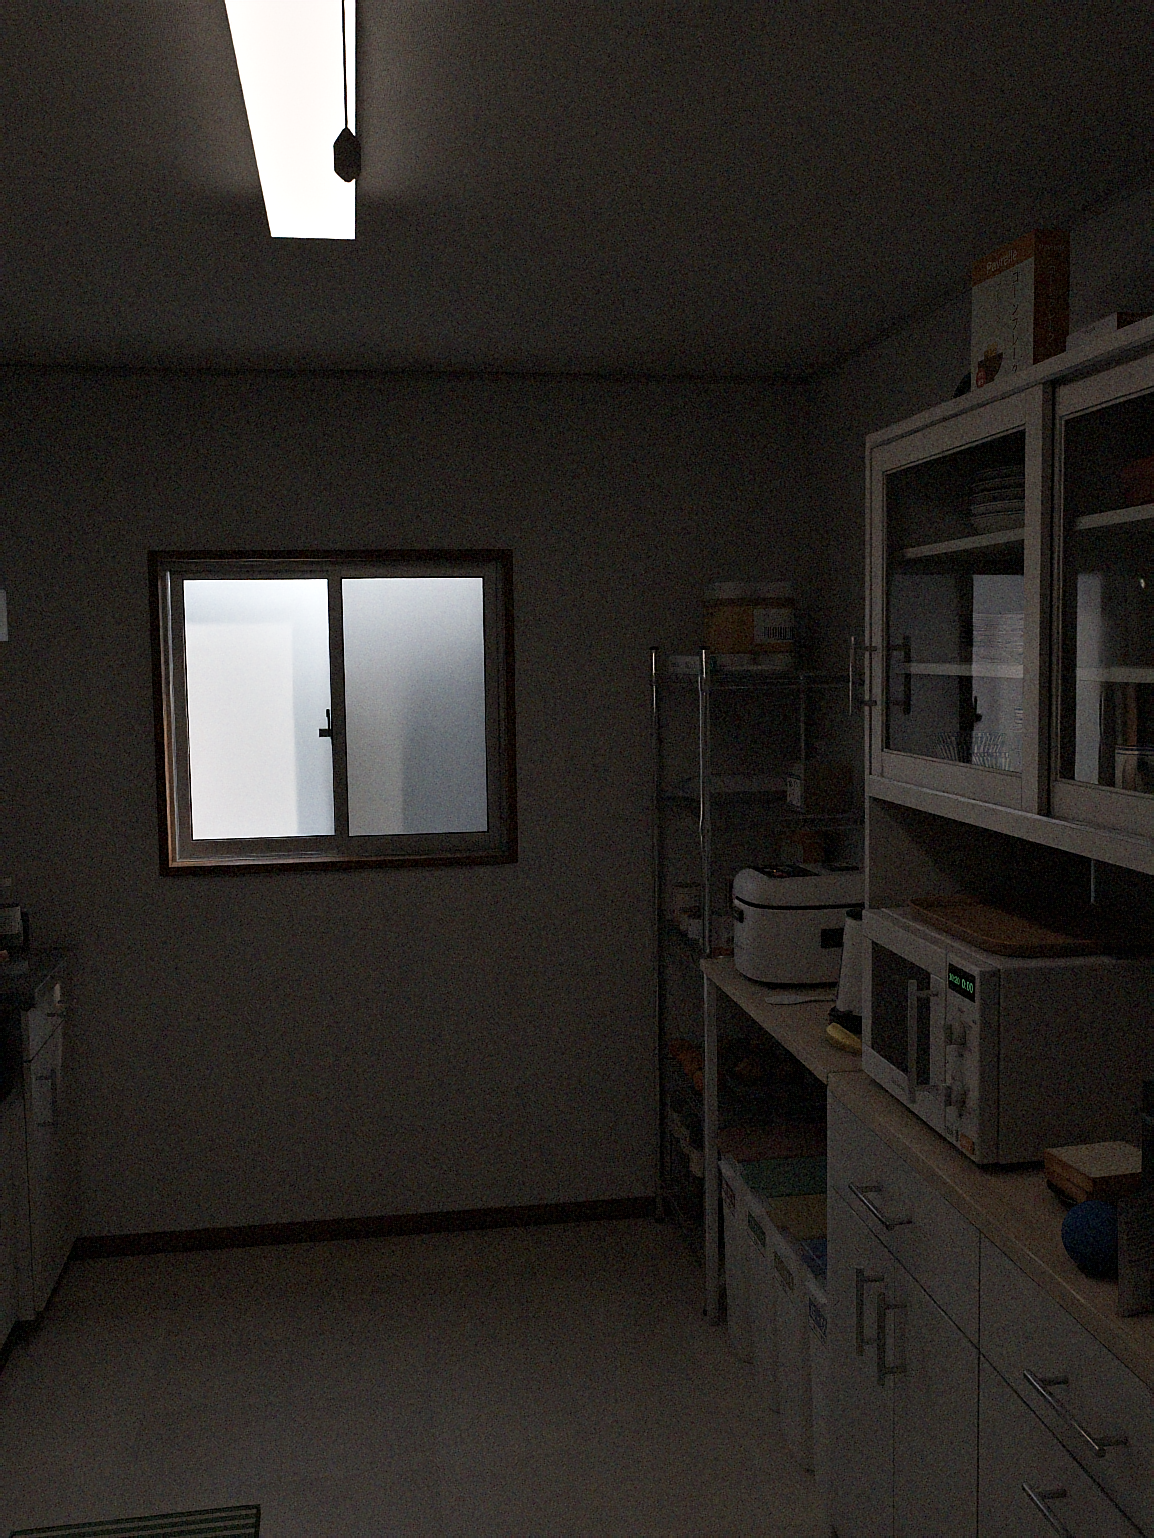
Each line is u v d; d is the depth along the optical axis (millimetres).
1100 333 2010
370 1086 4106
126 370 3843
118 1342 3527
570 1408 3191
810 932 3166
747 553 4148
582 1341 3498
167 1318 3651
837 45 1845
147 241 2678
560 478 4050
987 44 1849
